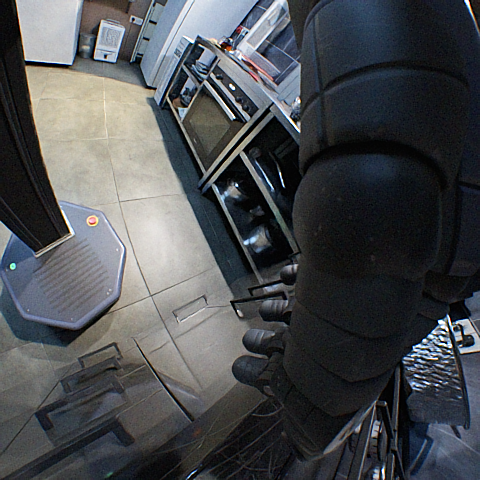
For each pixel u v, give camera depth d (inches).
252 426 2.68
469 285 11.49
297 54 38.96
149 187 42.79
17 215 9.17
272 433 2.76
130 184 39.53
